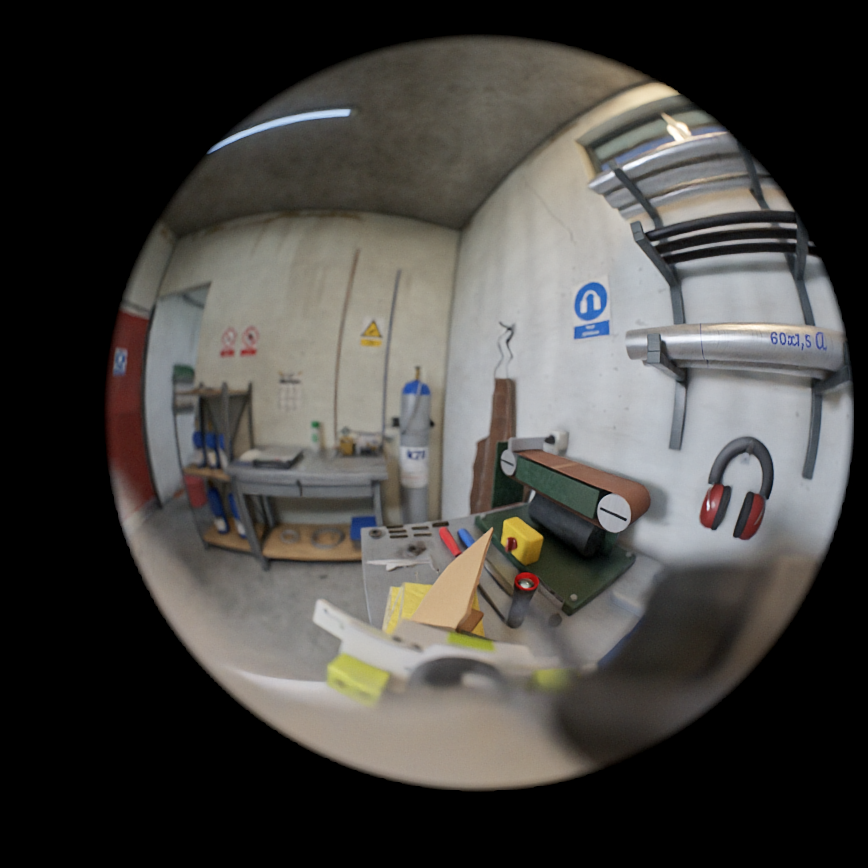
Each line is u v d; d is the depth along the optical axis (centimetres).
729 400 28.3
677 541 35.6
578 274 66.7
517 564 43.3
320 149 48.7
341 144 52.2
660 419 45.0
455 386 168.7
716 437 31.1
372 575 36.2
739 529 18.2
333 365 145.8
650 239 26.6
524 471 55.9
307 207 103.3
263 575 78.1
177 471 87.1
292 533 118.3
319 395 143.1
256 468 86.0
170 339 67.0
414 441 156.1
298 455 117.6
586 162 51.8
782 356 9.6
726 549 22.8
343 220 125.7
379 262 149.4
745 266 17.4
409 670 6.5
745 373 24.1
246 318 102.9
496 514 64.3
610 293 56.4
